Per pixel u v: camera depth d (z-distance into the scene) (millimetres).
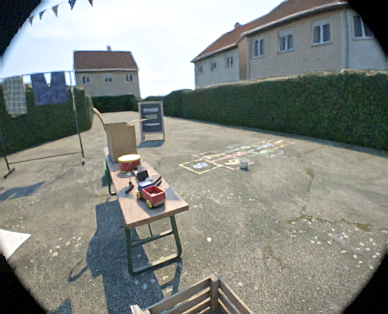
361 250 1014
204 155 3189
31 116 4538
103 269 1021
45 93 2613
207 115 8068
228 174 2343
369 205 1471
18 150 4254
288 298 809
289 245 1151
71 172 2615
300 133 4551
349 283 814
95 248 1186
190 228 1377
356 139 3425
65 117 5828
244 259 1074
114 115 15741
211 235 1295
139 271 993
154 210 783
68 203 1762
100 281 940
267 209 1568
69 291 860
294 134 4686
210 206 1655
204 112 8238
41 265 1007
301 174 2239
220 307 761
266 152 3218
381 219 1258
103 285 917
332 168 2366
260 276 951
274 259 1055
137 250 1175
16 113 2525
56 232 1330
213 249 1168
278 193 1822
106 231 1360
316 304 750
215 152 3339
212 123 7473
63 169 2753
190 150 3547
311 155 2950
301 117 4398
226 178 2227
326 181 2007
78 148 4115
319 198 1675
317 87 3937
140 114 4350
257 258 1074
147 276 982
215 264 1052
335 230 1235
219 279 725
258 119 5629
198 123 7661
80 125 6611
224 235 1289
